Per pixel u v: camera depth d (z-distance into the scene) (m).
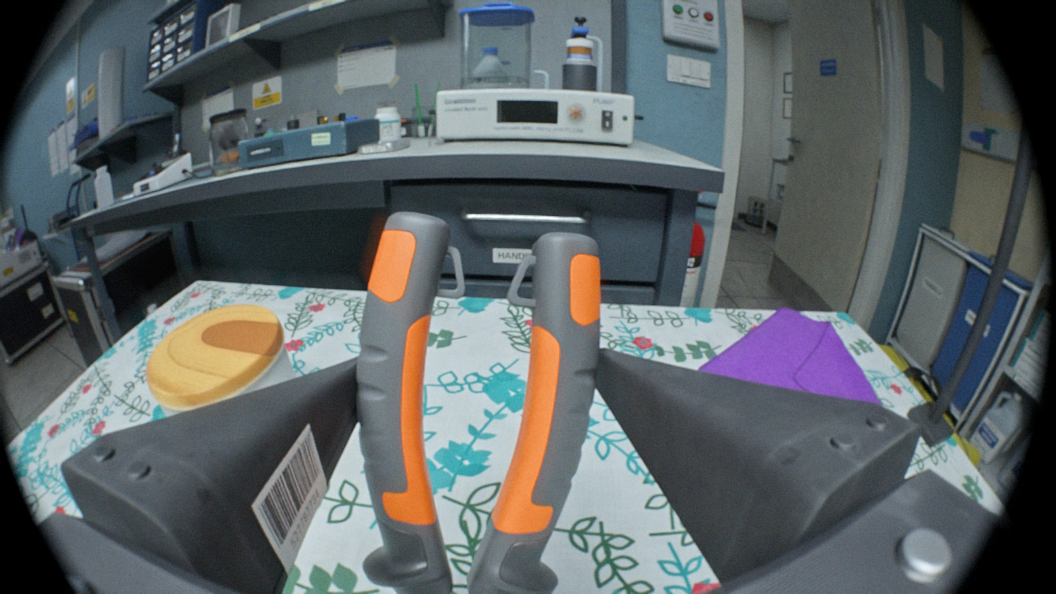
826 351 0.350
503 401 0.313
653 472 0.074
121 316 0.923
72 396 0.199
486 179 1.092
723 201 1.147
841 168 1.389
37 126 0.979
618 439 0.271
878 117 1.001
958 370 0.164
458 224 0.590
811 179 1.717
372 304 0.099
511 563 0.092
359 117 1.095
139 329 0.362
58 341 1.213
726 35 0.904
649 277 0.604
